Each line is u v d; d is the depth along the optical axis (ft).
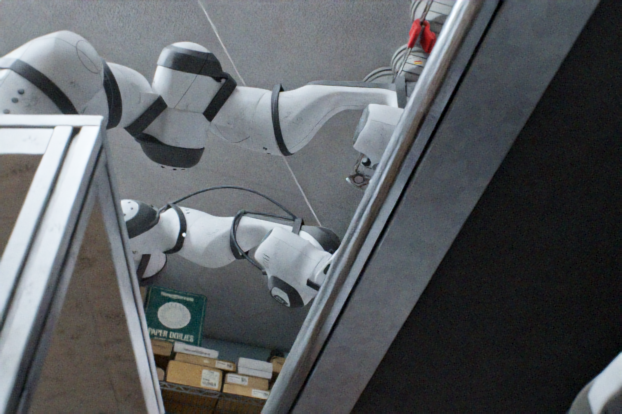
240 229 5.572
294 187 10.082
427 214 3.220
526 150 3.100
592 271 3.559
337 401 4.123
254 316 11.810
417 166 3.078
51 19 8.516
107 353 2.859
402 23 8.491
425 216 3.228
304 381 4.084
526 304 3.716
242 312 11.752
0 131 2.317
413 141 2.964
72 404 3.303
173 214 5.745
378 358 3.871
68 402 3.293
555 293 3.662
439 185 3.115
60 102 3.400
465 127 2.923
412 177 3.108
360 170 6.998
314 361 3.973
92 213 2.393
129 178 10.018
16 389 1.685
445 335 3.880
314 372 3.958
